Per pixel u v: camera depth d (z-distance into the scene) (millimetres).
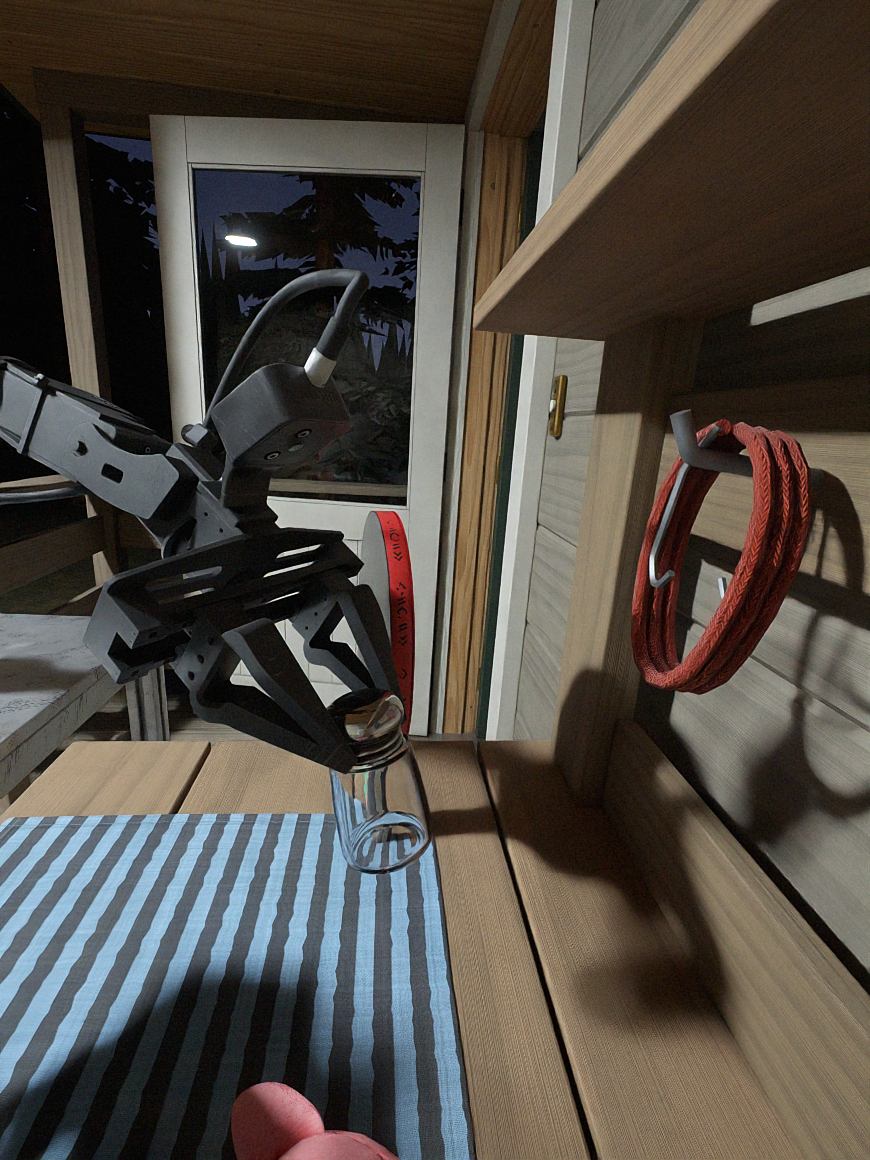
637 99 160
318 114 1731
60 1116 246
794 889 321
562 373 772
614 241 232
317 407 229
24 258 6600
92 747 516
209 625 225
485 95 1418
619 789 440
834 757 296
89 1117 246
